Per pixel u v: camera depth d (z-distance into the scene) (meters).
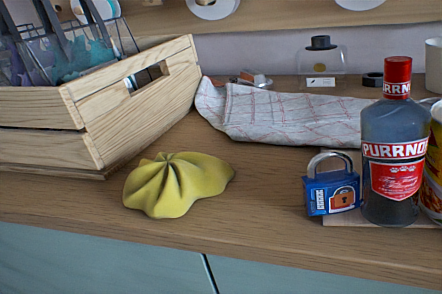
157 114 0.465
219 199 0.331
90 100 0.358
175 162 0.336
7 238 0.411
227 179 0.353
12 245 0.418
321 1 0.550
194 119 0.515
